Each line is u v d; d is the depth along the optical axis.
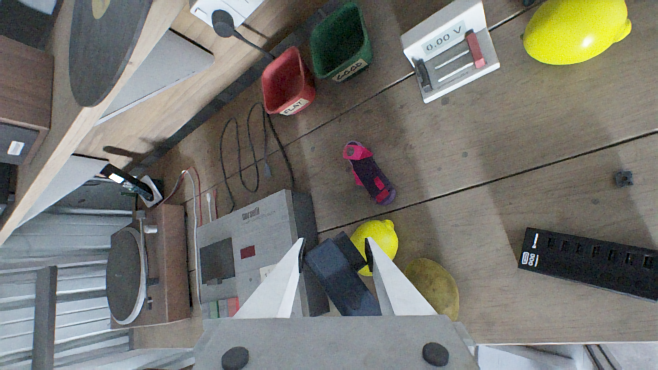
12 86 0.405
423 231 0.428
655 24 0.303
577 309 0.320
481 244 0.381
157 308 0.742
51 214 1.163
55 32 0.472
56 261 0.977
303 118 0.595
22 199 0.529
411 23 0.468
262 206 0.518
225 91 0.836
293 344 0.069
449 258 0.404
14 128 0.403
